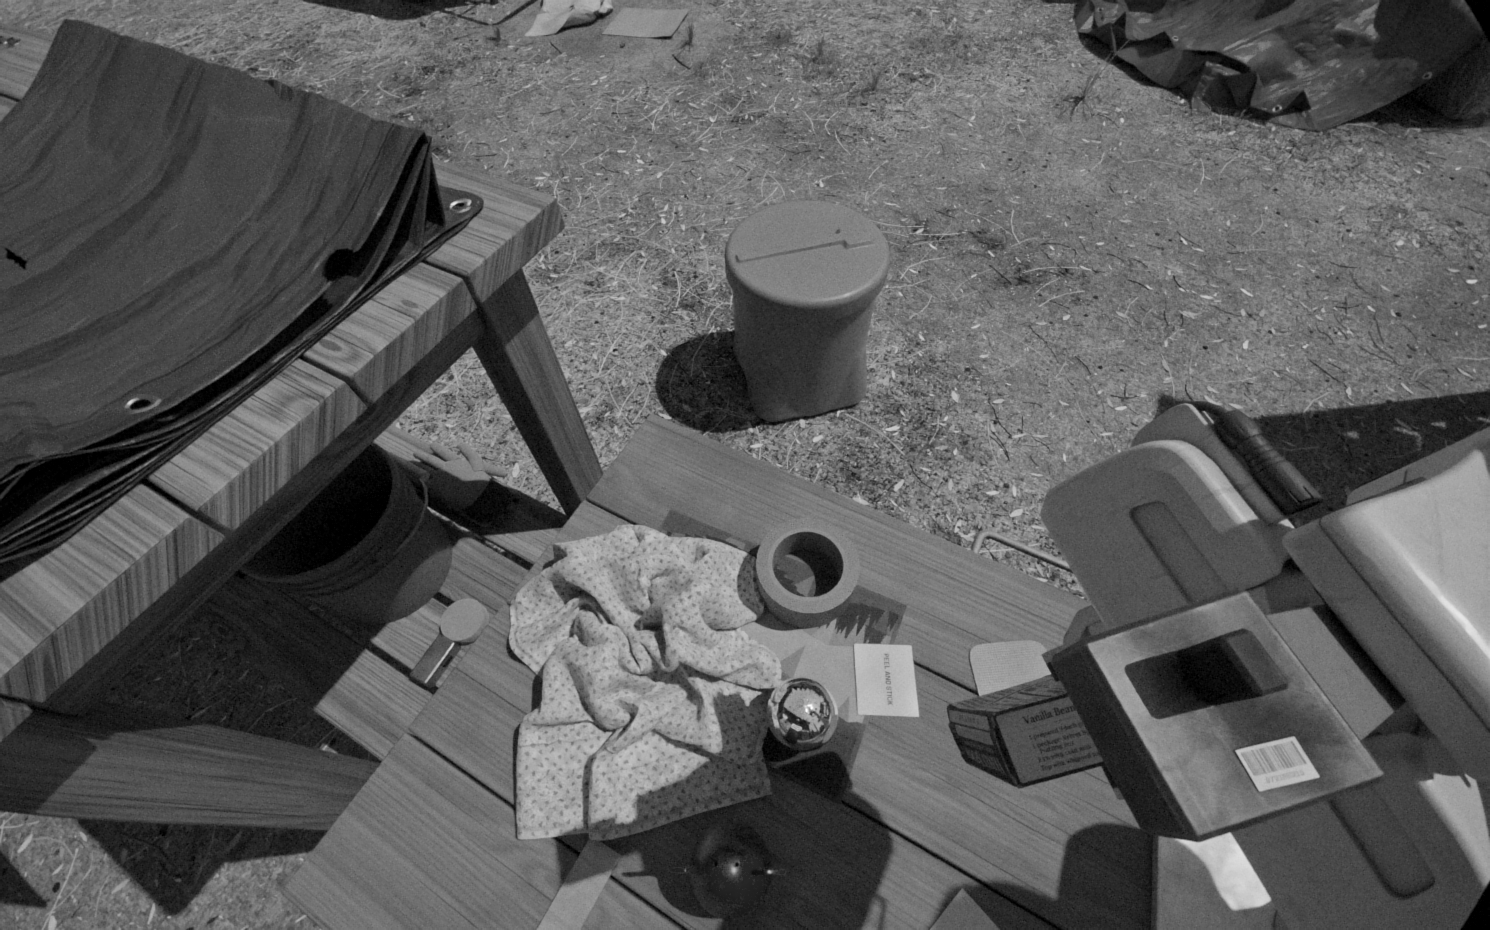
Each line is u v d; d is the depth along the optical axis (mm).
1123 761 135
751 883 454
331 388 492
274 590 1056
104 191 603
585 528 727
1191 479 236
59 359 475
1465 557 140
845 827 546
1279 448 1429
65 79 681
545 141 2316
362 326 532
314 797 732
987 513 1363
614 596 632
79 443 412
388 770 587
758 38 2738
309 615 1028
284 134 586
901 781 565
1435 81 2138
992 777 564
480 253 582
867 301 1243
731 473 762
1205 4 2598
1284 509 221
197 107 615
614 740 554
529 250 625
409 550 935
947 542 699
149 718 563
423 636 1001
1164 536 247
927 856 532
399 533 896
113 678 490
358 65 2733
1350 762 120
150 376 464
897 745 582
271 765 652
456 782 579
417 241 574
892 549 696
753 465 767
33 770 451
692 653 573
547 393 831
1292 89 2259
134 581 416
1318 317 1656
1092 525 272
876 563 688
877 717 597
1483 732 127
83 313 510
